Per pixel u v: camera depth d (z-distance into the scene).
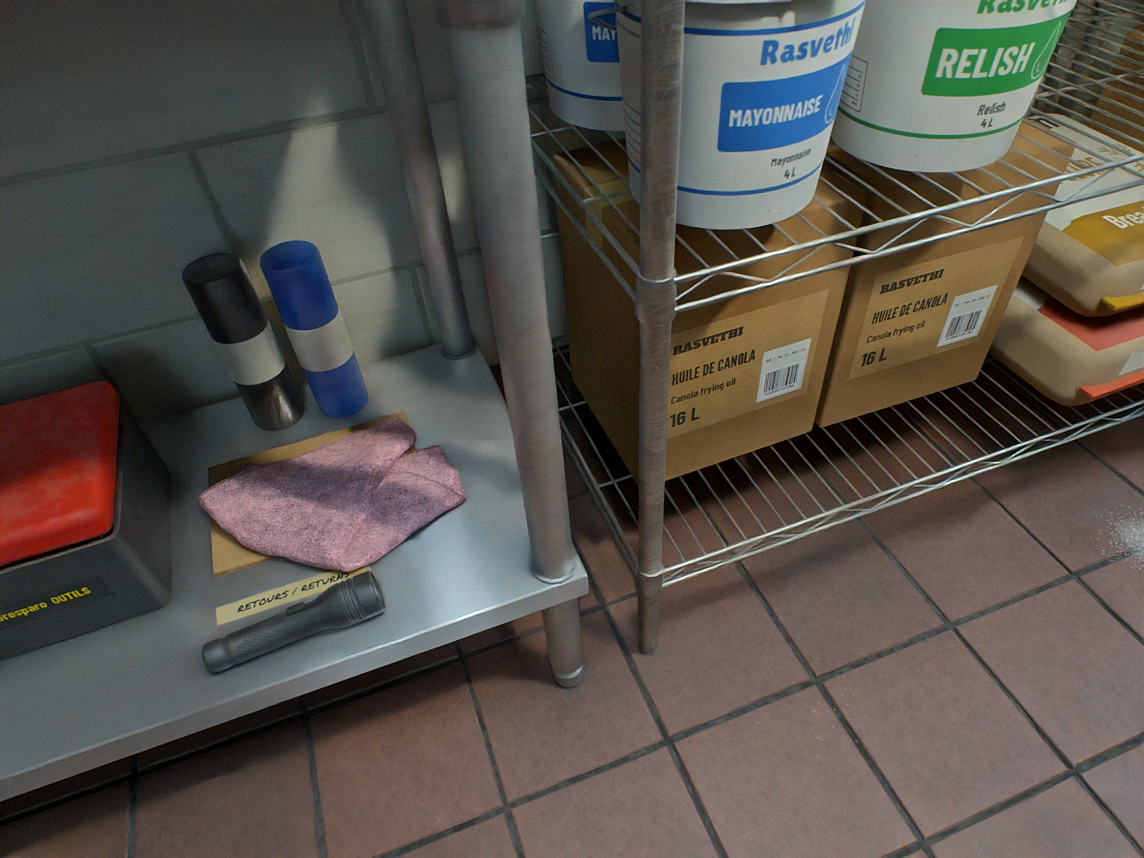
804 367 0.874
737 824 0.810
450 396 0.964
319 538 0.765
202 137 0.797
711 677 0.930
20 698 0.696
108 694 0.694
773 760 0.855
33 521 0.649
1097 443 1.170
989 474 1.137
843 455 1.181
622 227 0.711
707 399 0.846
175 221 0.843
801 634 0.965
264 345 0.854
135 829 0.843
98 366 0.926
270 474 0.846
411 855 0.805
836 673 0.929
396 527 0.788
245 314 0.819
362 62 0.807
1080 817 0.797
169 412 0.999
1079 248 0.870
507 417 0.930
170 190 0.820
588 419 1.270
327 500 0.806
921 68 0.593
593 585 1.039
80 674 0.710
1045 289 0.930
